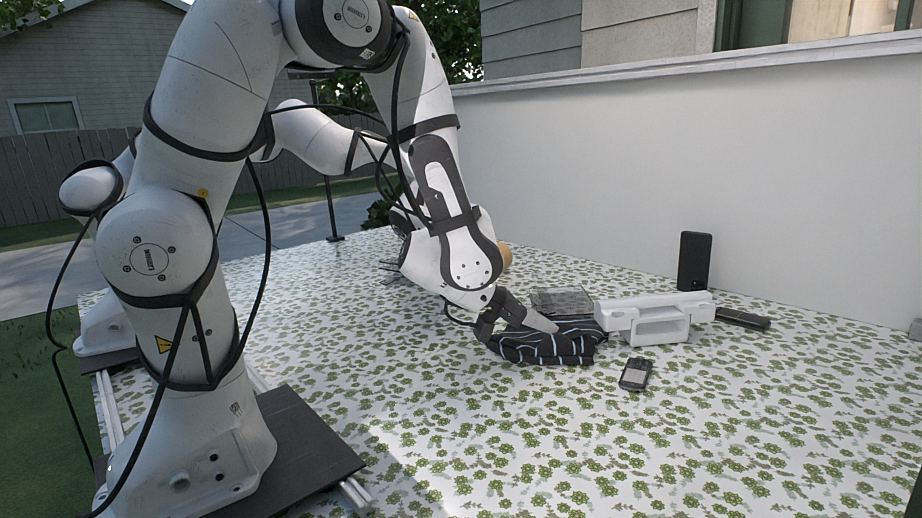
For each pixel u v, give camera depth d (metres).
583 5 1.500
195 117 0.511
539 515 0.590
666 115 1.247
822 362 0.885
